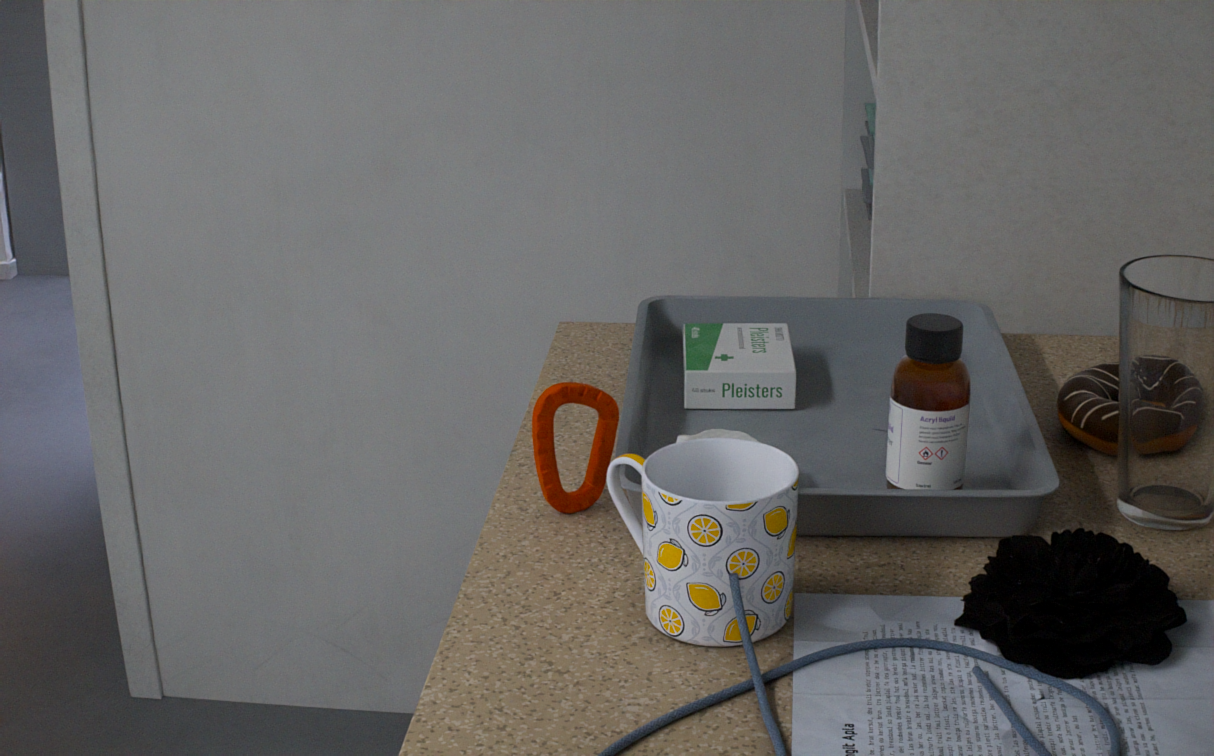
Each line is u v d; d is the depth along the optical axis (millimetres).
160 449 2391
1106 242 1317
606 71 2134
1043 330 1349
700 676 869
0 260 4425
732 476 939
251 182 2229
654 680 866
